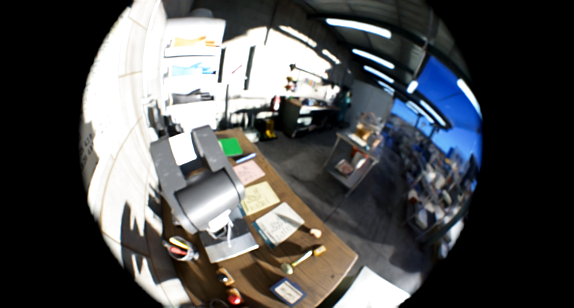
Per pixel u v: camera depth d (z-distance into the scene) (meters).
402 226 1.042
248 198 0.515
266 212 0.475
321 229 0.436
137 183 0.190
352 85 4.834
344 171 1.830
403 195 1.655
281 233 0.400
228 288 0.155
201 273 0.169
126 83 0.133
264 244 0.346
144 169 0.266
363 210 1.440
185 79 0.564
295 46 2.186
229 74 1.661
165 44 0.365
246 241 0.331
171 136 0.270
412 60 1.091
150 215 0.197
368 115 4.545
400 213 1.314
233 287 0.165
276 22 1.614
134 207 0.127
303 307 0.115
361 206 1.511
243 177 0.616
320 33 2.275
